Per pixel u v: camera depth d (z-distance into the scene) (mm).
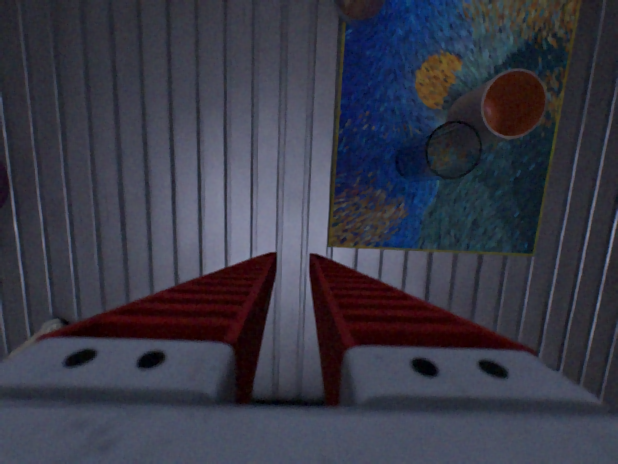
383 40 359
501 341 54
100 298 414
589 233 404
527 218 396
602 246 408
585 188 394
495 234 399
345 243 399
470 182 388
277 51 364
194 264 406
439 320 66
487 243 401
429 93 369
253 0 356
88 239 399
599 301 421
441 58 363
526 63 365
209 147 381
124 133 378
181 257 405
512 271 412
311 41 373
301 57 365
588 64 376
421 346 58
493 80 292
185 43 361
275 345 440
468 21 356
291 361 431
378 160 382
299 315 433
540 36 360
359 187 387
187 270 408
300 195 392
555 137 379
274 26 359
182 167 385
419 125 375
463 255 408
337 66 378
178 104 373
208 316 66
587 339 435
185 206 393
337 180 386
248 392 66
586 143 385
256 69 378
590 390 444
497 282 415
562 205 406
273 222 398
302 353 431
